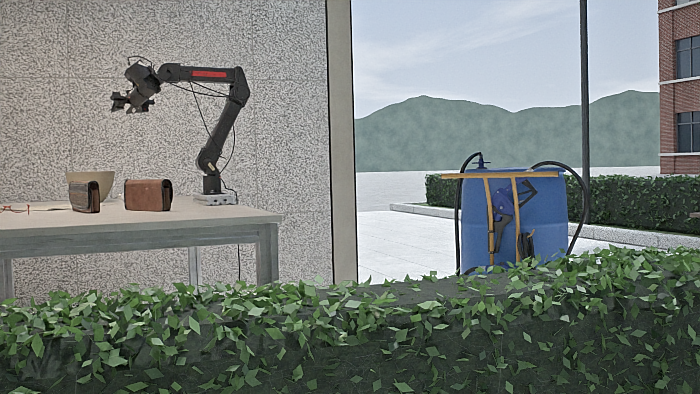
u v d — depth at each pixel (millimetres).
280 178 3613
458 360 1013
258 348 926
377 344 975
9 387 818
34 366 839
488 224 3139
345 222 3741
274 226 1716
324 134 3684
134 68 2204
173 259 3446
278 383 929
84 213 1963
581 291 1127
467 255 3332
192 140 3457
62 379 838
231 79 2324
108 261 3343
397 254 7104
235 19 3507
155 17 3376
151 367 873
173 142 3426
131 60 3346
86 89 3282
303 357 939
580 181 2921
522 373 1057
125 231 1590
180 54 3422
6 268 2713
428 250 7359
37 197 3227
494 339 1032
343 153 3723
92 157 3302
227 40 3497
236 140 3530
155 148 3398
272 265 1717
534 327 1061
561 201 3230
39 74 3211
